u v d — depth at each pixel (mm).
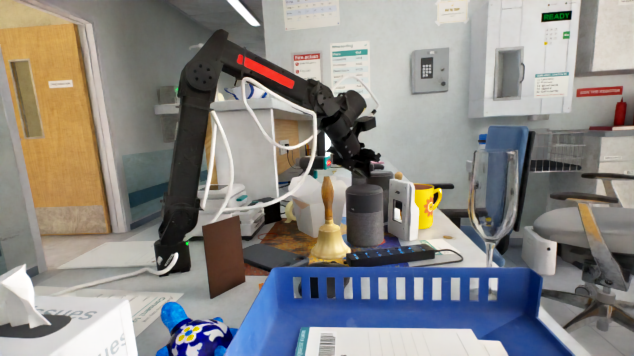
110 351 261
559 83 2072
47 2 2646
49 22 3240
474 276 431
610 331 1519
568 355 343
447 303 440
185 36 4890
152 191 3951
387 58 2438
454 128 2476
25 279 247
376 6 2382
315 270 455
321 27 2450
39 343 226
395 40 2409
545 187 2481
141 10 3866
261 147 988
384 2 2371
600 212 1557
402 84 2460
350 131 763
